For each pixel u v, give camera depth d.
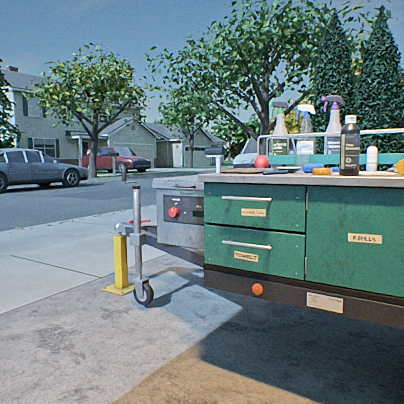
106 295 2.598
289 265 1.331
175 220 1.969
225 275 1.488
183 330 2.053
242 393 1.497
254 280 1.416
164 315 2.253
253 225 1.396
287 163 1.765
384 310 1.168
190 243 1.935
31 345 1.909
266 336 1.971
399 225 1.121
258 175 1.346
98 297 2.563
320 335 1.974
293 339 1.935
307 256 1.291
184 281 2.872
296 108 1.776
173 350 1.840
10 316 2.269
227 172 1.521
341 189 1.206
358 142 1.189
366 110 7.041
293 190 1.296
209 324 2.123
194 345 1.887
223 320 2.172
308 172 1.464
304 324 2.106
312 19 8.346
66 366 1.710
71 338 1.979
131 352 1.827
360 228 1.184
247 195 1.398
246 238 1.418
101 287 2.762
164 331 2.044
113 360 1.756
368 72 6.998
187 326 2.101
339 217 1.218
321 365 1.690
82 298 2.548
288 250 1.328
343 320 2.151
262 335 1.983
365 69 7.089
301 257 1.303
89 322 2.170
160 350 1.842
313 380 1.577
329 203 1.231
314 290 1.289
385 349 1.822
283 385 1.546
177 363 1.723
